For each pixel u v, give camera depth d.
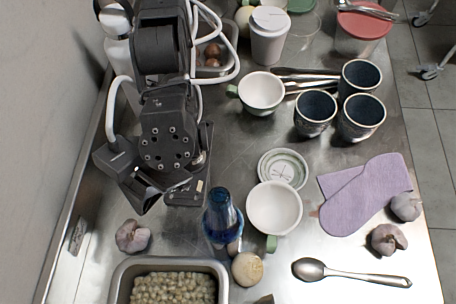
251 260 0.528
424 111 1.756
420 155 1.632
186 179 0.471
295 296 0.537
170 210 0.605
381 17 0.729
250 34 0.722
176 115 0.339
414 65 1.909
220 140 0.675
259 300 0.495
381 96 0.729
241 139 0.677
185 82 0.401
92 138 0.573
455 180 1.569
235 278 0.527
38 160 0.464
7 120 0.399
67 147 0.538
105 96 0.617
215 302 0.530
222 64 0.772
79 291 0.540
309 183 0.631
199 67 0.683
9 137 0.404
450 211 1.497
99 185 0.606
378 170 0.636
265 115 0.678
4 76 0.391
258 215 0.591
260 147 0.668
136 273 0.531
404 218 0.574
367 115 0.658
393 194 0.611
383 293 0.539
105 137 0.622
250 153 0.661
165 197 0.606
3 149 0.395
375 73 0.663
